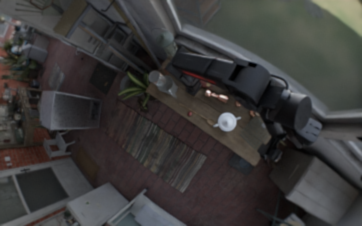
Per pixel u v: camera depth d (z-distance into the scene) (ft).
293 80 1.671
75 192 5.820
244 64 0.682
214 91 2.485
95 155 6.877
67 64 8.463
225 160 4.727
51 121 4.173
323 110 1.555
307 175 2.377
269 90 0.681
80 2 1.842
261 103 0.701
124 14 2.574
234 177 4.561
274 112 0.623
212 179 4.835
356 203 1.585
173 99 2.745
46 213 3.750
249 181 4.357
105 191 5.611
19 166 4.408
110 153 6.492
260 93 0.648
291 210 3.588
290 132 0.669
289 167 3.224
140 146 5.894
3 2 1.167
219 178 4.750
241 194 4.410
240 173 4.498
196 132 5.145
